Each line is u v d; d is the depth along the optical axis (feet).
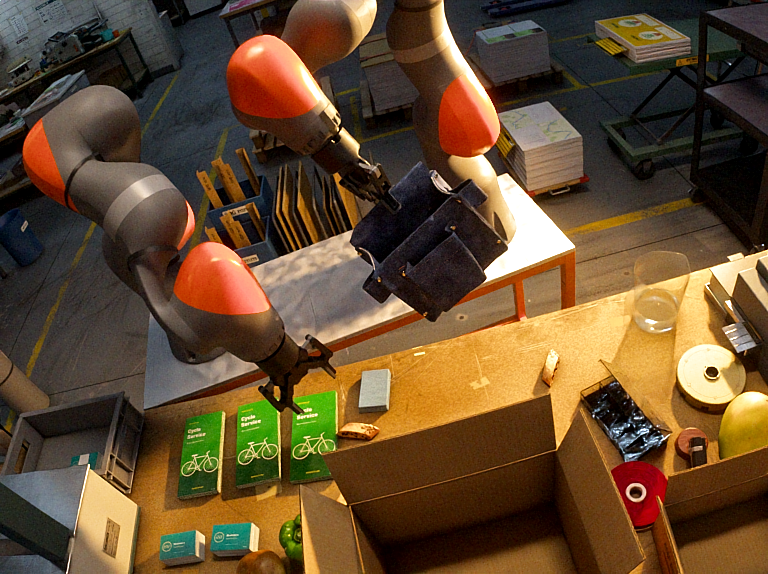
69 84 14.917
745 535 2.399
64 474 3.060
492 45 11.742
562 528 2.780
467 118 3.755
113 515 3.163
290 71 2.605
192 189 13.291
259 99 2.604
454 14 18.512
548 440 2.407
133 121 2.875
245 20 26.574
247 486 3.503
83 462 3.784
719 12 6.083
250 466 3.573
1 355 7.975
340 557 2.222
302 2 2.790
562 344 3.723
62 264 12.467
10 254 12.774
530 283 8.131
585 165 9.939
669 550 2.300
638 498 2.721
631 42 7.522
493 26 13.041
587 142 10.486
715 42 7.599
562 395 3.430
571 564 2.622
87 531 2.855
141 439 4.033
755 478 2.306
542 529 2.816
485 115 3.787
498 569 2.717
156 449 3.926
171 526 3.398
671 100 10.972
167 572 3.141
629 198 8.950
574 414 3.306
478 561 2.780
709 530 2.497
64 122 2.572
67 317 10.698
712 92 6.892
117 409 3.835
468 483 2.534
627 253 8.044
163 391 4.441
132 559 3.181
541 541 2.767
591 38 8.563
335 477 2.409
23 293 12.035
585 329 3.760
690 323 3.531
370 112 12.774
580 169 8.959
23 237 12.658
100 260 12.028
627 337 3.609
